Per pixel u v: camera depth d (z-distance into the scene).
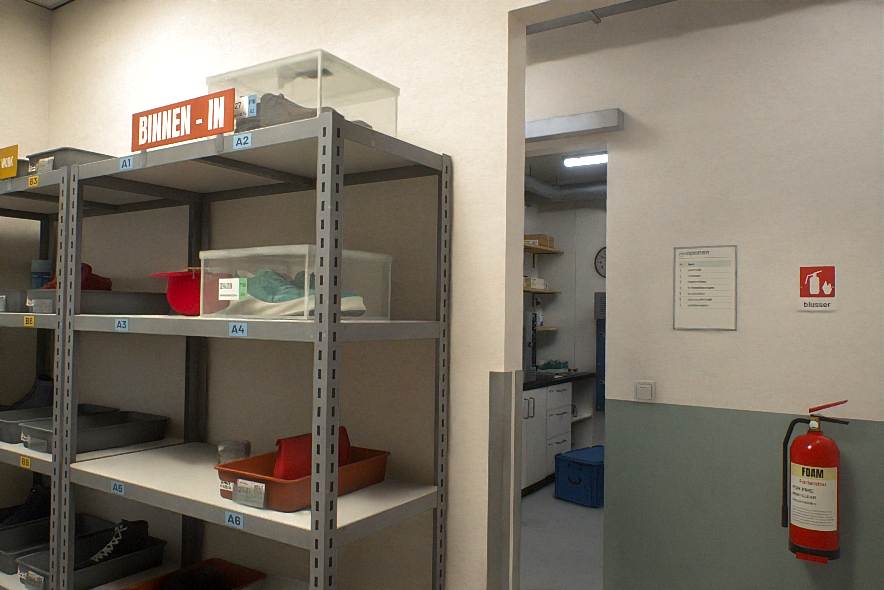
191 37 2.371
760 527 2.370
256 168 1.821
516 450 1.707
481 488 1.679
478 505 1.682
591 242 6.292
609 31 2.728
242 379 2.172
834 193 2.276
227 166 1.747
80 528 2.563
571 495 4.993
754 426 2.391
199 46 2.344
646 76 2.640
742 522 2.403
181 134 1.630
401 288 1.833
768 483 2.361
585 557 3.853
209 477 1.778
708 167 2.503
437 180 1.779
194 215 2.255
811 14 2.328
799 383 2.317
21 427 2.169
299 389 2.031
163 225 2.426
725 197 2.467
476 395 1.695
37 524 2.440
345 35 1.972
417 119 1.820
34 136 2.851
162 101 2.452
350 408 1.919
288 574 2.035
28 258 2.832
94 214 2.645
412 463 1.796
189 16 2.381
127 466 1.884
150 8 2.512
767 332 2.377
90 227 2.691
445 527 1.734
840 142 2.270
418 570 1.776
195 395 2.257
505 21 1.680
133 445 2.174
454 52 1.761
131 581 2.126
